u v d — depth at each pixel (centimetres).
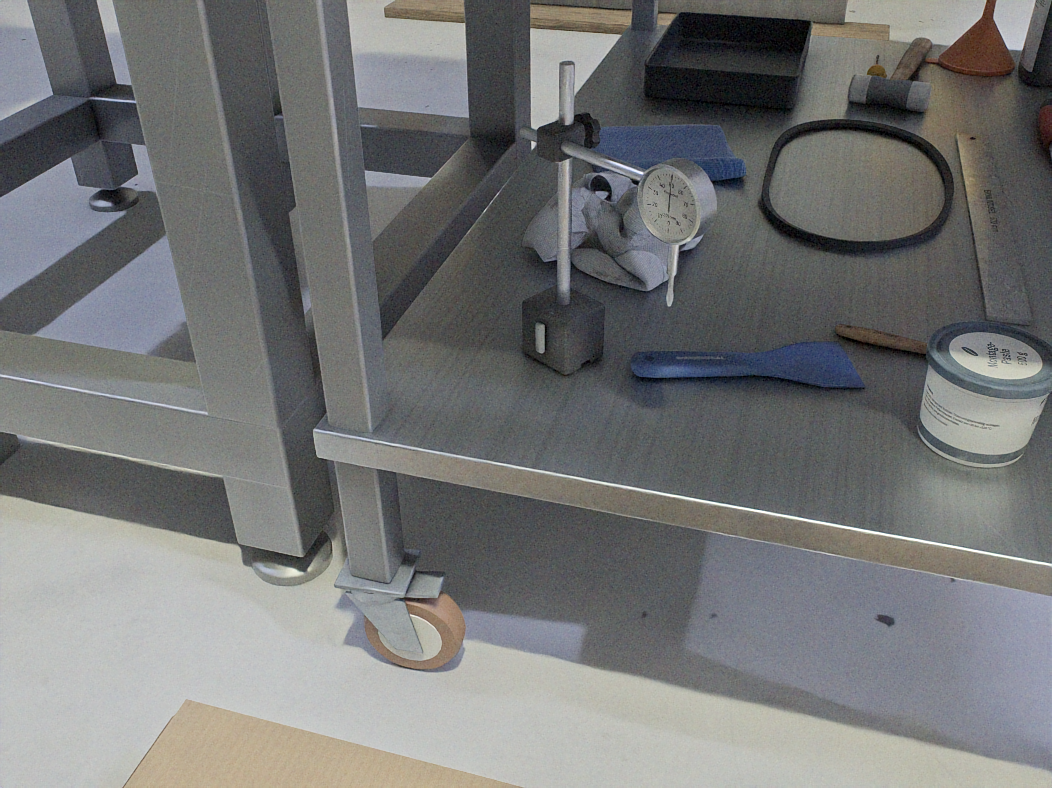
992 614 107.0
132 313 160.3
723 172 124.7
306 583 111.7
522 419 85.4
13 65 266.4
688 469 79.8
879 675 100.6
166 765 75.8
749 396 87.8
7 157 162.3
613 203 109.4
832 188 123.4
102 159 184.9
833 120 139.9
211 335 94.2
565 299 89.6
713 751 93.7
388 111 170.5
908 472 79.2
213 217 86.5
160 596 110.4
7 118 170.0
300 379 101.0
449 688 99.9
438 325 98.0
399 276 123.3
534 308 89.8
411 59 267.0
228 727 78.6
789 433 83.4
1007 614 107.0
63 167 209.4
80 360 108.4
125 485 125.8
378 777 74.8
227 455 102.7
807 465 80.0
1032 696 98.4
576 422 85.0
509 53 151.7
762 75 143.7
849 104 147.6
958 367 76.8
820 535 75.1
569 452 81.7
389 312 120.6
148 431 104.1
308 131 69.9
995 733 95.0
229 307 91.6
